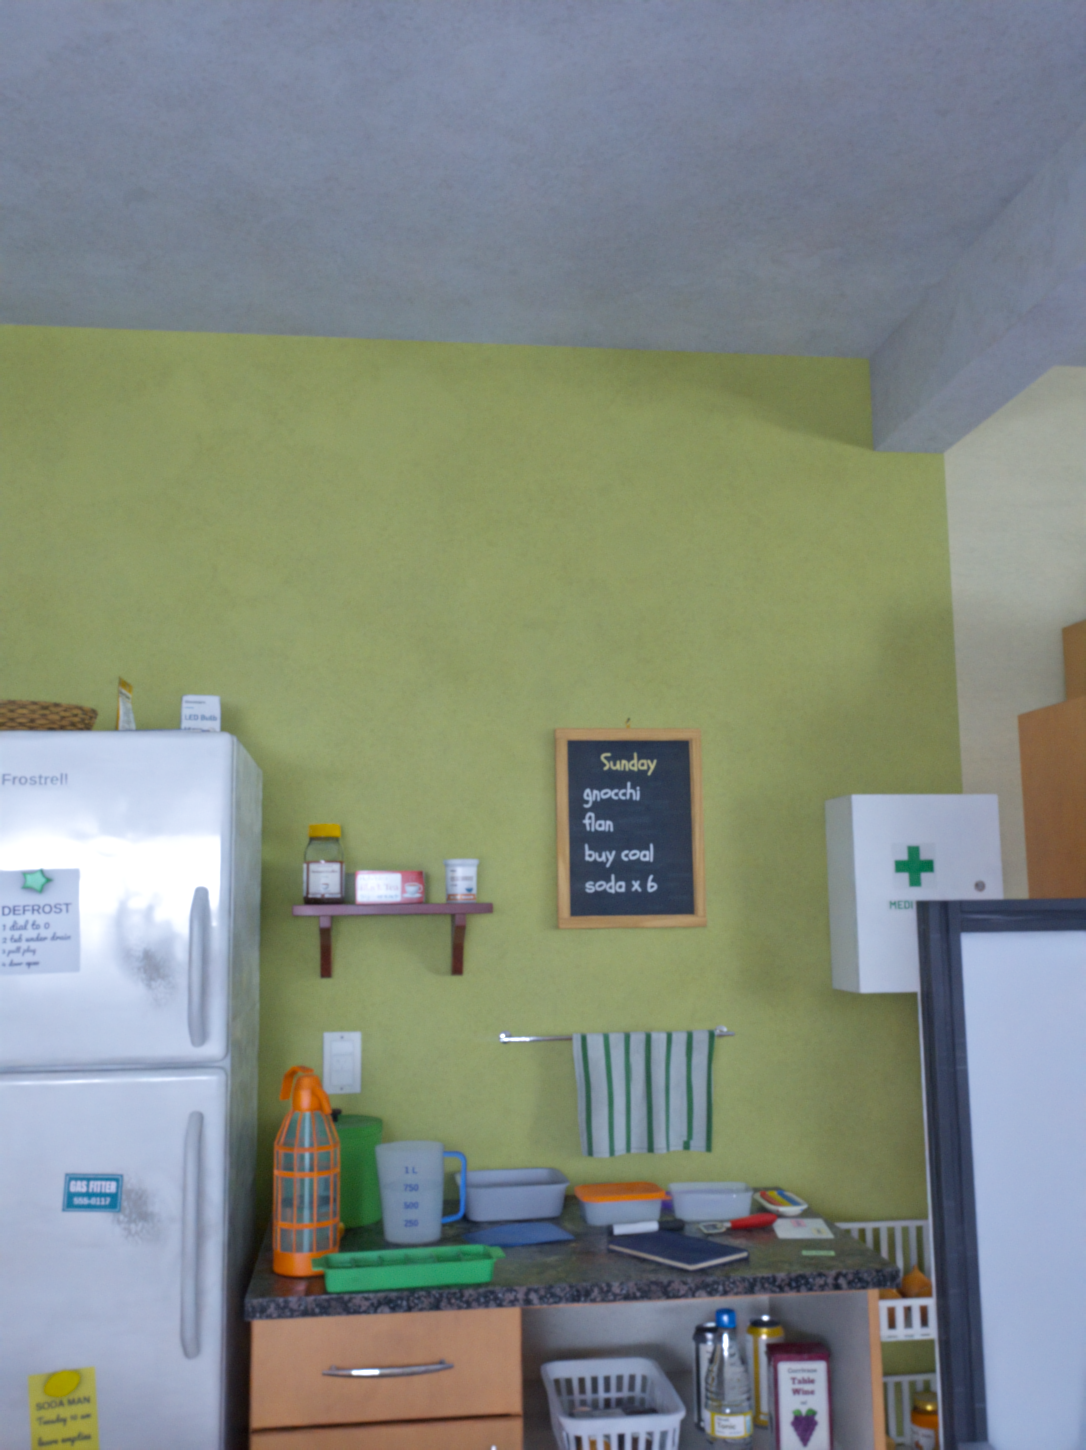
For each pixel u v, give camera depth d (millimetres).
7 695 2616
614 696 2767
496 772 2715
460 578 2760
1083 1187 1643
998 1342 1606
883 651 2853
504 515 2790
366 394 2789
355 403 2783
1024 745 2838
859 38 1851
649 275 2540
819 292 2620
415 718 2709
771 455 2882
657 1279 2017
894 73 1931
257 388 2762
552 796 2722
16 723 2173
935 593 2885
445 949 2654
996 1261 1619
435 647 2734
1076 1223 1636
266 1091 2575
